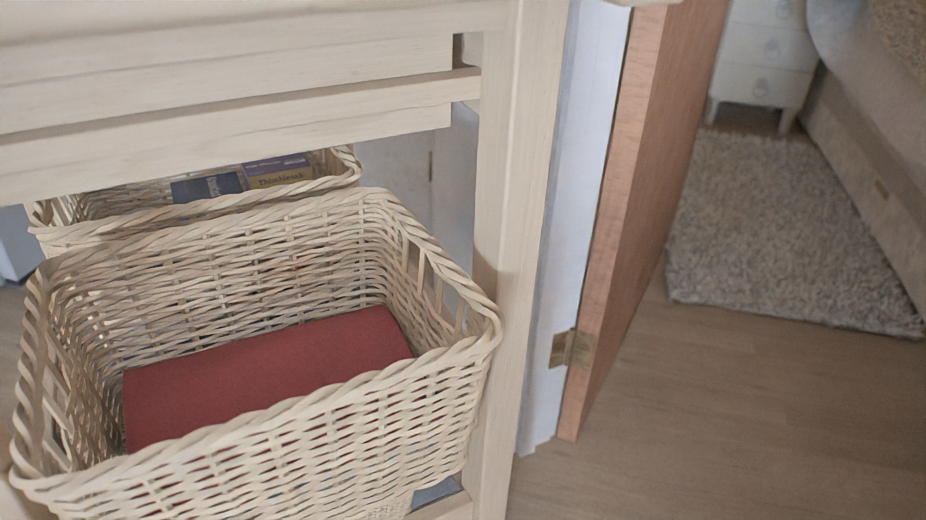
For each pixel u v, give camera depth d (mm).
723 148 2123
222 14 199
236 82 337
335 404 334
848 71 1726
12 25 170
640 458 1042
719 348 1286
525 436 1007
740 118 2470
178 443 295
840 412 1141
